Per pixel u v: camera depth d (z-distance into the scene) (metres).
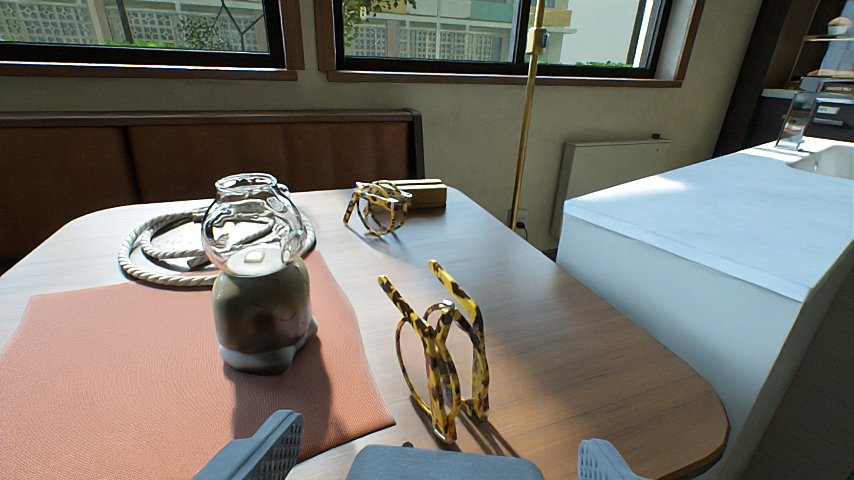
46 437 0.247
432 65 1.429
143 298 0.388
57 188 0.955
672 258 0.413
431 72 1.437
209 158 1.051
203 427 0.258
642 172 1.760
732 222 0.455
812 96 0.850
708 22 1.681
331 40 1.179
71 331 0.339
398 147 1.237
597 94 1.618
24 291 0.392
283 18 1.114
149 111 1.072
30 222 0.949
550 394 0.295
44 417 0.260
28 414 0.262
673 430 0.270
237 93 1.156
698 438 0.265
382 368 0.313
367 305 0.392
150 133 0.997
